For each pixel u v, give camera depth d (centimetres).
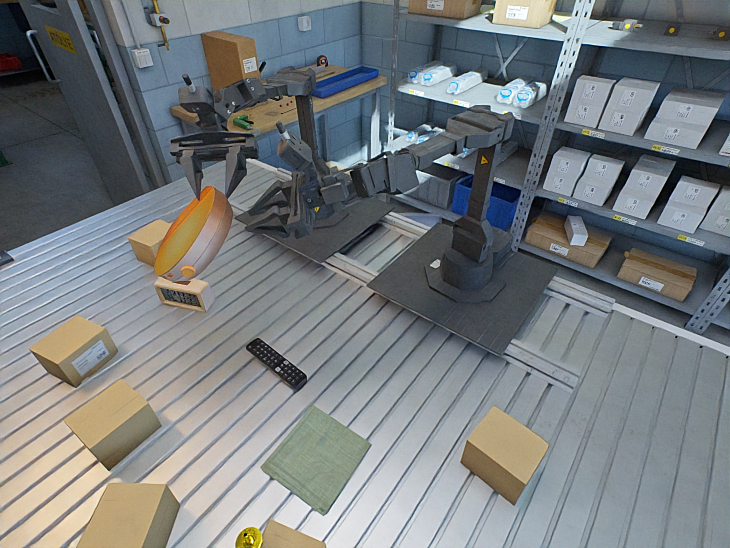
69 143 408.6
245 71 215.9
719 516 73.7
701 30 191.2
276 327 106.5
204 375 95.7
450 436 84.1
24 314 110.9
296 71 107.2
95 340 93.9
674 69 215.2
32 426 86.7
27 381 95.0
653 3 208.2
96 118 245.6
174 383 94.0
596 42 187.8
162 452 82.1
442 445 82.7
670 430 85.3
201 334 104.9
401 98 323.4
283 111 223.1
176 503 73.2
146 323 107.9
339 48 306.7
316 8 277.1
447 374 96.8
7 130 431.1
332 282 119.4
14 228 299.3
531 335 104.1
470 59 275.7
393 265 117.8
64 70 240.6
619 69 228.9
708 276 238.7
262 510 74.0
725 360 99.9
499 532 71.4
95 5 194.5
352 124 352.4
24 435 85.3
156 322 109.0
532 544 70.1
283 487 76.9
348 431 84.1
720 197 197.0
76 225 141.9
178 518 73.3
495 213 269.2
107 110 227.9
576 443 83.1
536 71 254.6
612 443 83.2
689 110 188.7
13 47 567.6
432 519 72.8
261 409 88.9
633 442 83.3
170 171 243.9
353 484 77.2
